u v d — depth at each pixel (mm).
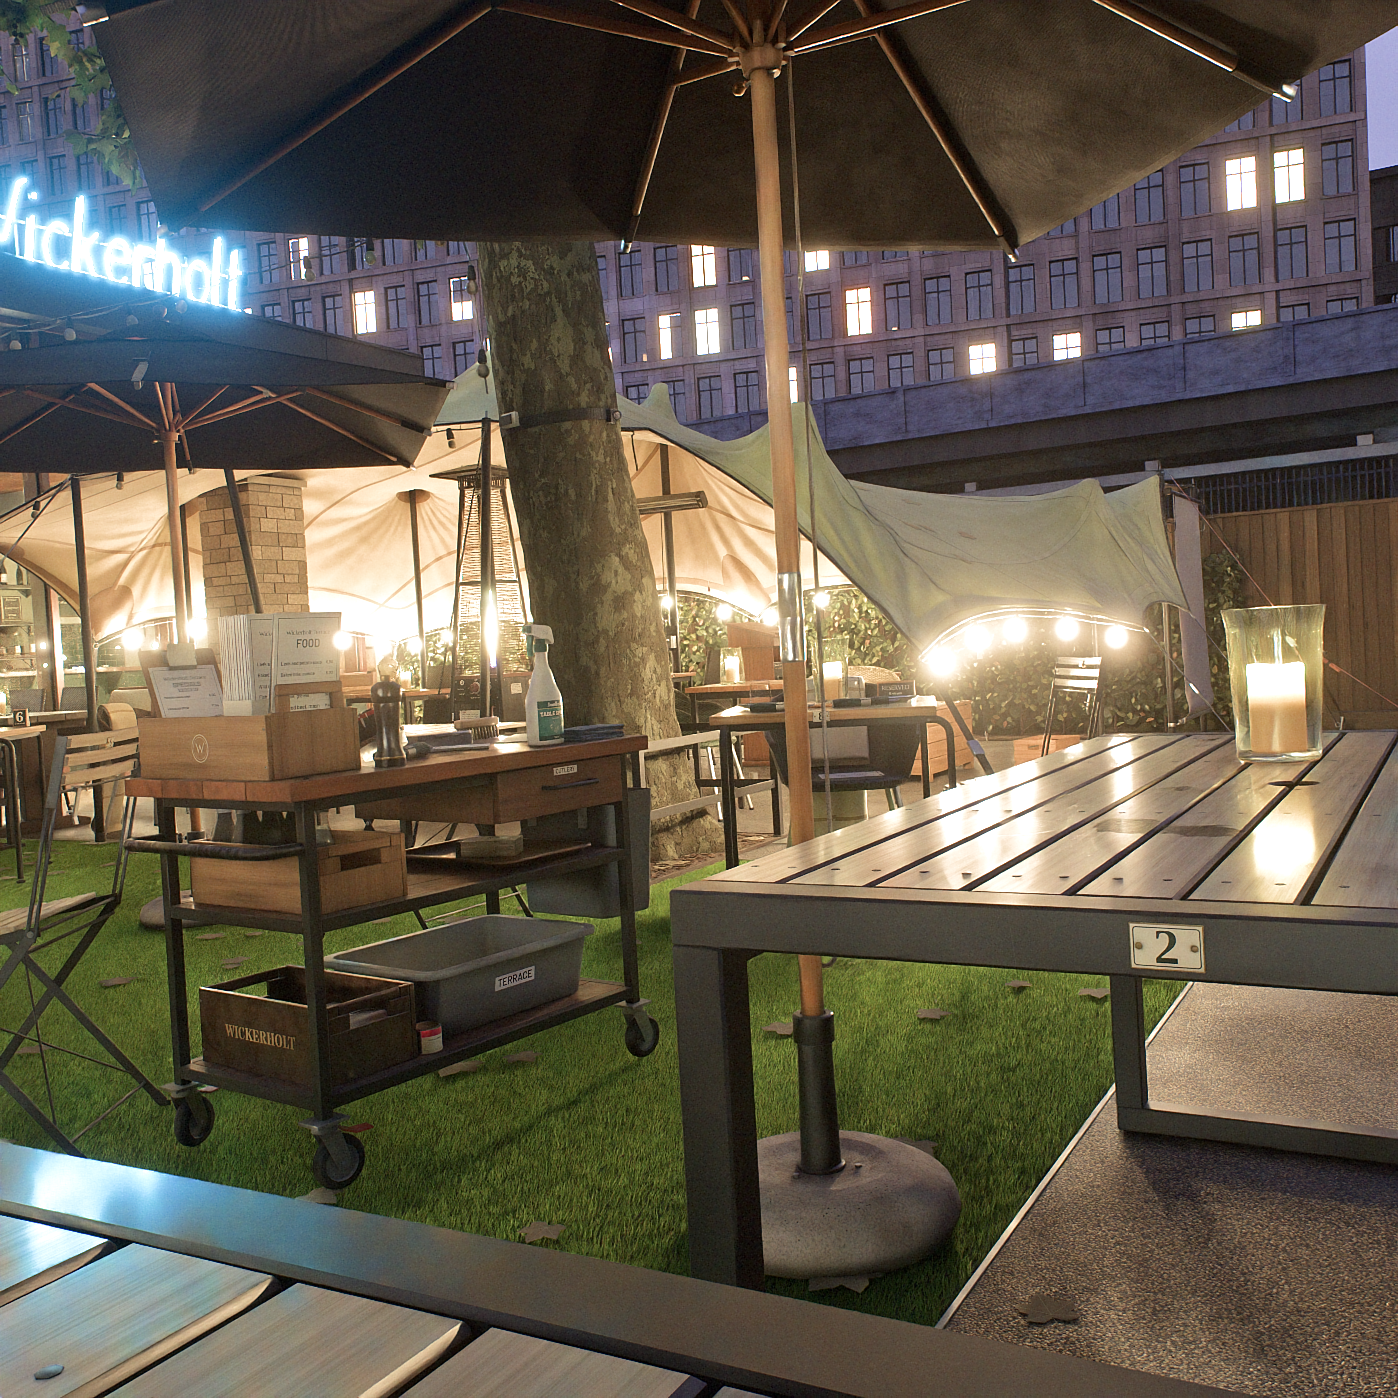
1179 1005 3440
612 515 6169
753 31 2180
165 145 2500
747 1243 1205
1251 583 11225
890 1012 3526
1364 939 936
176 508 5395
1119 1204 2289
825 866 1285
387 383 4651
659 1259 2193
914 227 3306
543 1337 436
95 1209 556
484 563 7027
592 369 6144
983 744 11559
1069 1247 2141
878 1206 2122
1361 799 1577
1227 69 2475
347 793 2538
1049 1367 397
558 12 2408
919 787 8600
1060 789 1785
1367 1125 2584
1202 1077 2895
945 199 3231
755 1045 3311
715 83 2770
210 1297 473
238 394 5852
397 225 3010
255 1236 519
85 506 9219
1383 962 932
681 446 6583
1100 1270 2061
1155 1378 388
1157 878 1133
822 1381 396
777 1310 438
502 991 2988
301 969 2938
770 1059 3196
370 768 2675
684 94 2791
